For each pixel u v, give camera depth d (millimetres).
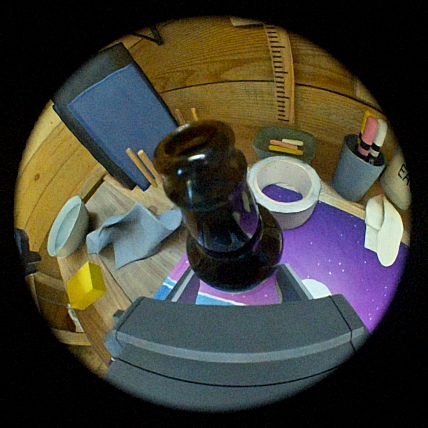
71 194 730
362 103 153
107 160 268
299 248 190
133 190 327
